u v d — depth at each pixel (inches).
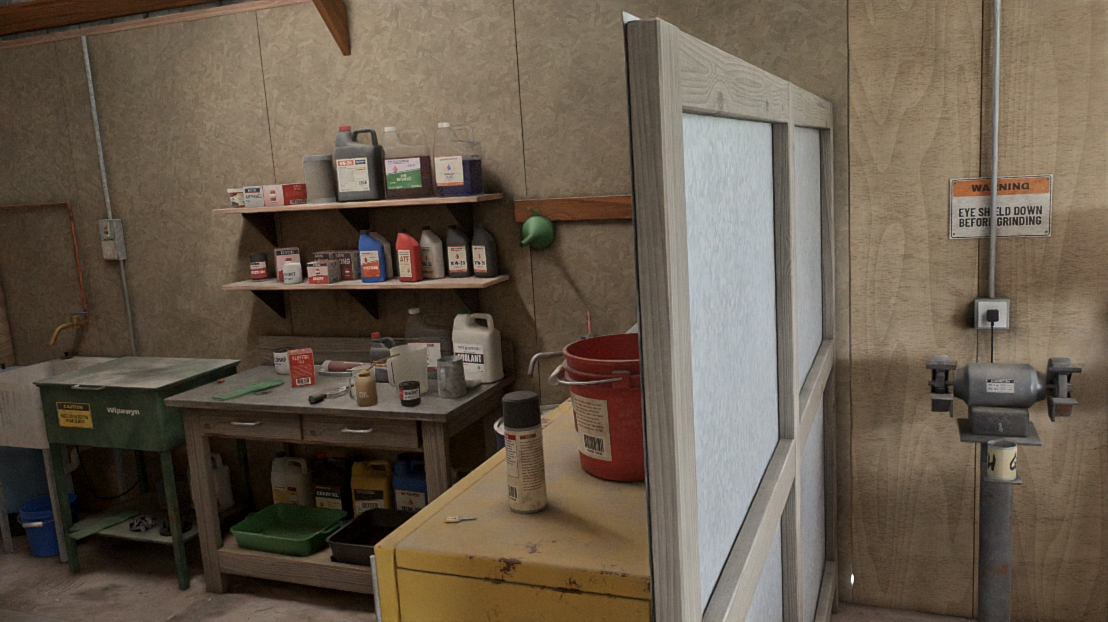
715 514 54.67
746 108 56.18
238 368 165.63
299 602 141.73
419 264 138.91
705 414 51.89
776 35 120.04
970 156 113.95
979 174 113.96
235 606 141.77
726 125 57.59
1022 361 115.98
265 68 151.48
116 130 166.27
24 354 186.66
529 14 132.39
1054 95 109.31
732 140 59.56
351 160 140.04
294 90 150.11
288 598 143.32
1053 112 109.67
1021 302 114.78
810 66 119.14
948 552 123.81
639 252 38.36
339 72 146.24
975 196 114.41
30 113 173.65
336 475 152.75
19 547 171.29
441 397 130.67
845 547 129.09
